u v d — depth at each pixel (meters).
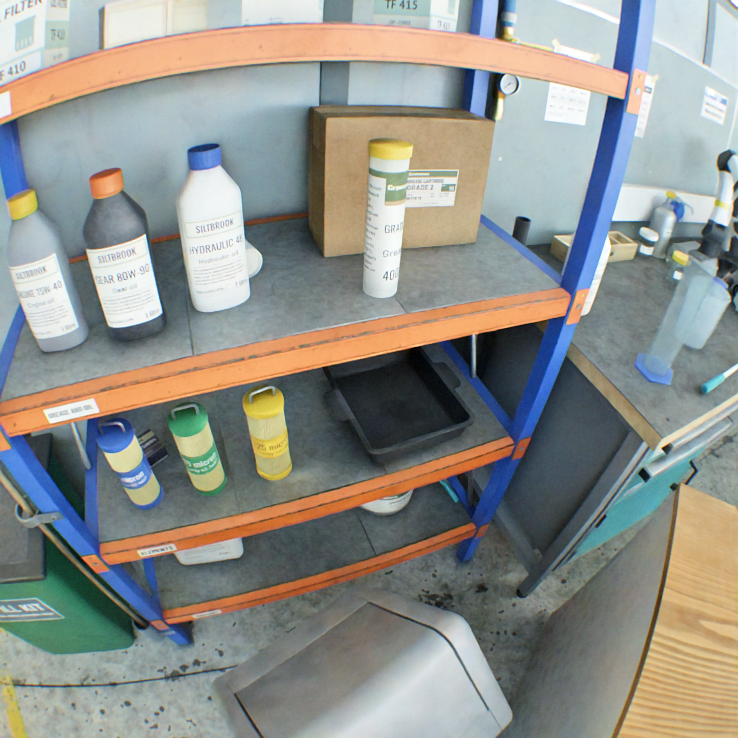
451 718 0.491
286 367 0.618
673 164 1.231
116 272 0.516
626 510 1.117
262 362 0.596
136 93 0.655
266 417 0.784
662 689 0.465
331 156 0.668
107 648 1.047
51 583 0.728
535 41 0.820
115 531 0.770
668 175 1.257
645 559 0.764
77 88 0.294
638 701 0.458
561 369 1.058
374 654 0.515
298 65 0.747
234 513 0.841
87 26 0.513
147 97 0.671
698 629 0.533
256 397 0.804
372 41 0.378
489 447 1.009
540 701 0.839
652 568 0.703
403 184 0.590
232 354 0.585
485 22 0.739
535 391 0.917
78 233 0.778
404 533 1.264
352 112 0.666
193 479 0.836
